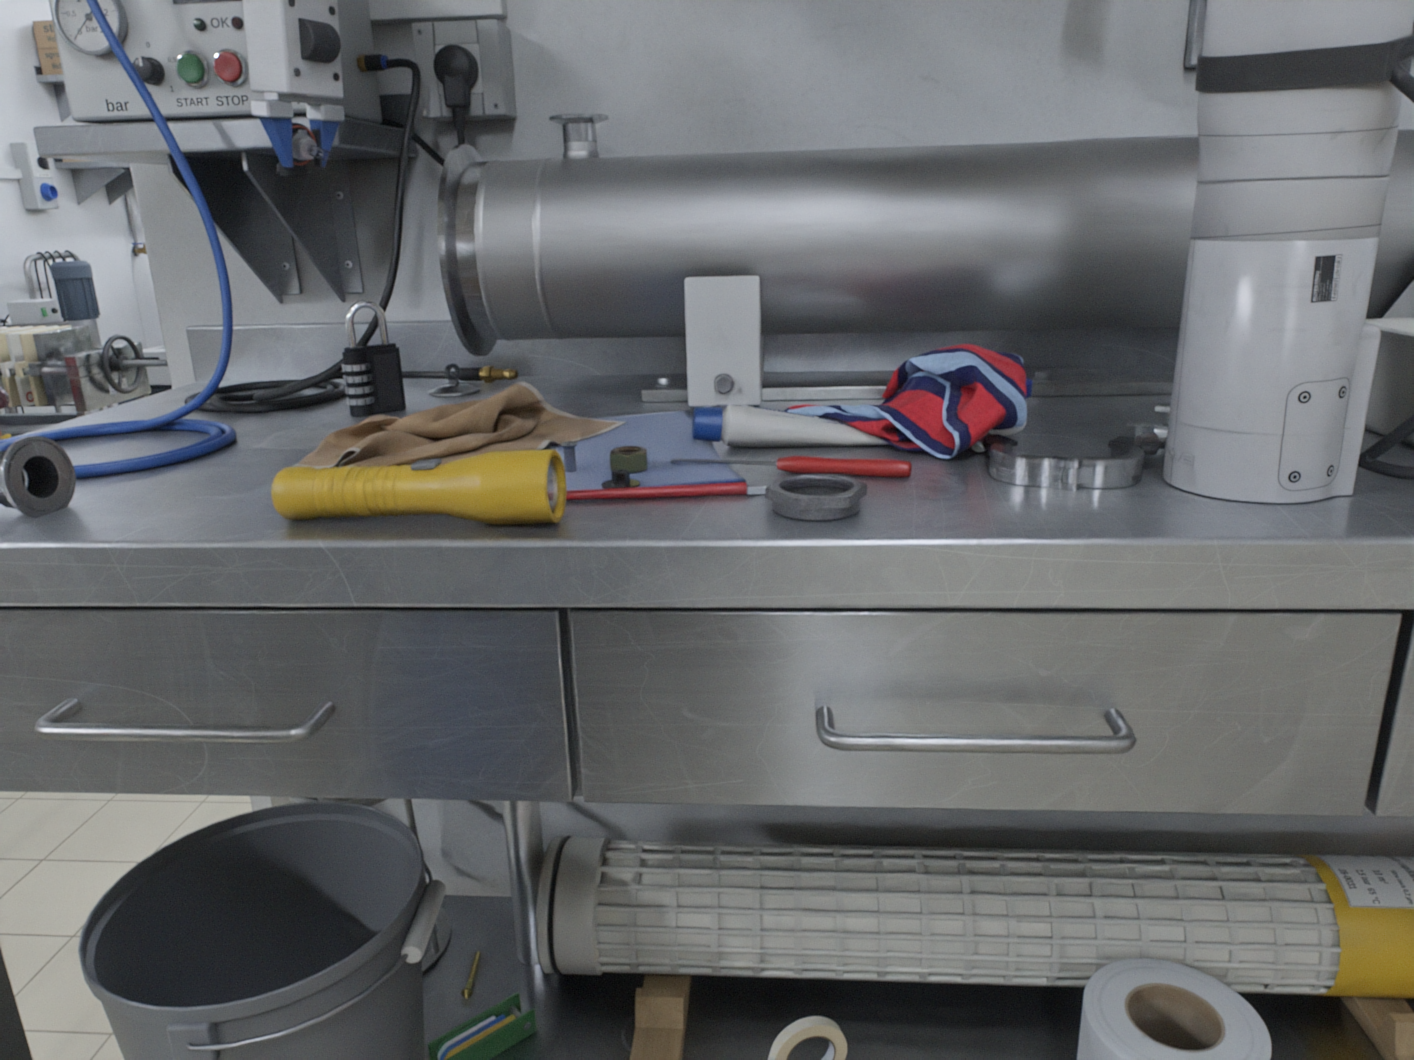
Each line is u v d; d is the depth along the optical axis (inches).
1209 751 22.24
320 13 29.75
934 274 31.90
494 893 51.91
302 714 23.72
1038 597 20.83
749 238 31.87
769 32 38.61
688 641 22.38
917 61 38.53
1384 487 23.21
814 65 38.84
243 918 39.33
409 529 22.29
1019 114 38.82
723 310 31.71
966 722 22.48
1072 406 33.18
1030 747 20.95
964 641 21.88
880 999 42.75
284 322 43.53
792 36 38.59
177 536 22.29
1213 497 22.85
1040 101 38.63
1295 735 21.97
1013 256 31.44
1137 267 31.36
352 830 39.32
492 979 44.52
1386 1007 40.52
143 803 73.25
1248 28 20.11
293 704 23.65
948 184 31.45
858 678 22.35
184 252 42.93
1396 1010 40.36
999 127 39.02
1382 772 22.15
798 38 38.60
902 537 20.79
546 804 50.02
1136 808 22.81
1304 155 20.10
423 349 42.63
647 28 38.89
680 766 23.37
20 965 57.54
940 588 20.93
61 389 123.42
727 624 22.19
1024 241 31.25
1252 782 22.39
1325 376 21.34
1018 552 20.57
